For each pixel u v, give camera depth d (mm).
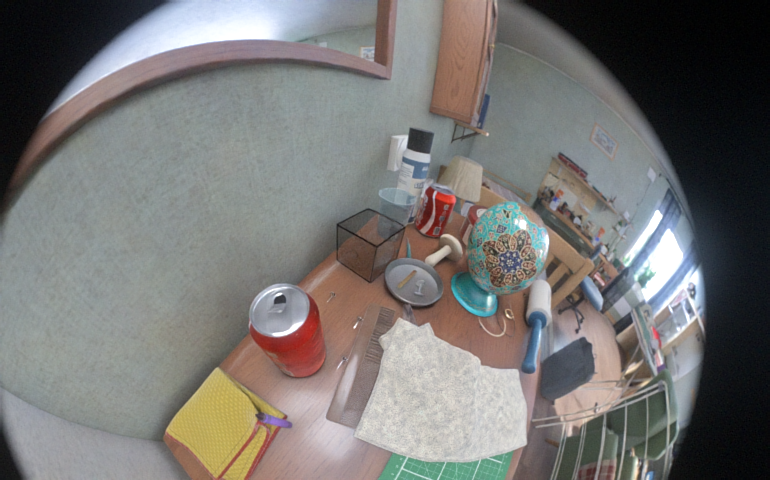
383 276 336
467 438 178
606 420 371
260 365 250
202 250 165
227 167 136
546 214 1286
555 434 807
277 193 206
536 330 249
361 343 267
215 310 218
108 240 75
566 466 466
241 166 147
